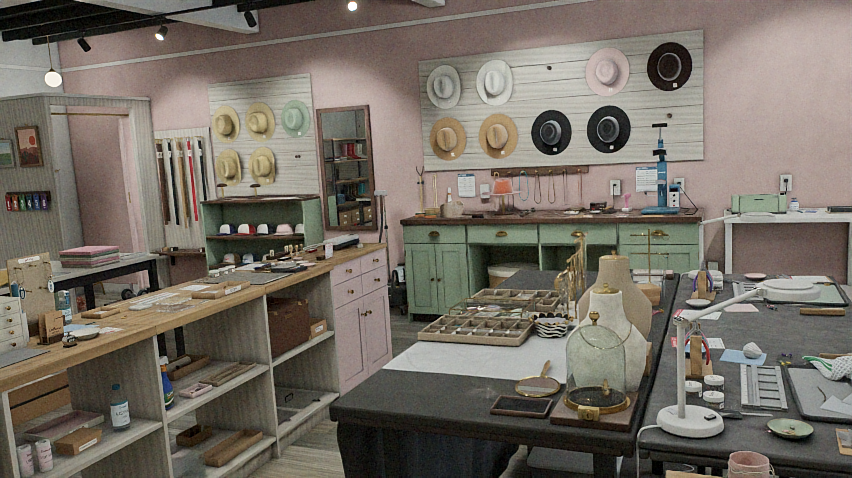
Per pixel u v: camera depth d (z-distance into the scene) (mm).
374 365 4503
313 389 4114
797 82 5062
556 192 5892
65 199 8000
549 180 5900
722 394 1596
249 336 3440
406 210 6479
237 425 3562
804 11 4975
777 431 1417
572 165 5803
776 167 5202
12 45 7398
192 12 5946
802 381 1717
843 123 4988
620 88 5531
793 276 2895
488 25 5899
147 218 7466
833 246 5135
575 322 2344
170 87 7353
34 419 4234
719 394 1597
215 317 3508
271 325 3483
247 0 5275
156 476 2827
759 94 5171
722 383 1688
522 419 1599
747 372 1802
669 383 1769
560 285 2315
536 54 5756
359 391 1846
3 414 2153
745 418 1531
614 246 5755
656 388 1740
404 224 5822
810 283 1508
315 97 6675
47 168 6437
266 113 6892
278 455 3486
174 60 7276
